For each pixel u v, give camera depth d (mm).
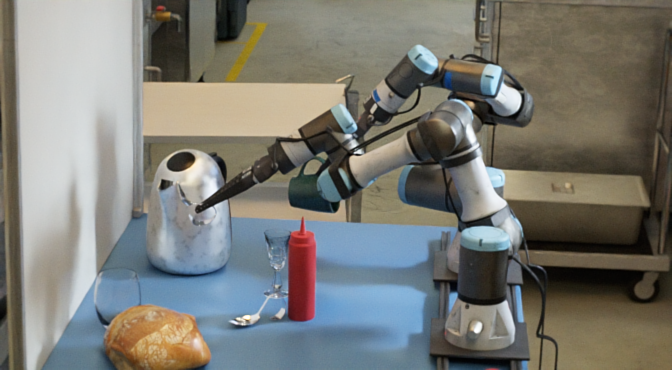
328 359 3160
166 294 3463
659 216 5971
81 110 3328
